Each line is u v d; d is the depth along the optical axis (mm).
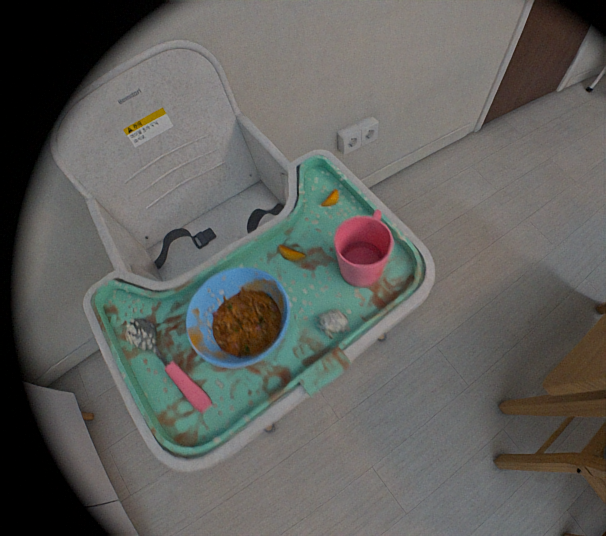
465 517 936
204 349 337
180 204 606
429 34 889
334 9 660
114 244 445
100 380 1039
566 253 1331
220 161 601
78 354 1019
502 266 1290
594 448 668
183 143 525
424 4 780
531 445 1028
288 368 372
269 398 358
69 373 1038
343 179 463
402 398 1075
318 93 845
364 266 344
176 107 473
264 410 348
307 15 637
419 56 946
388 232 364
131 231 570
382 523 924
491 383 1106
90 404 1004
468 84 1228
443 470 991
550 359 1147
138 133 459
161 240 635
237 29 575
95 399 1012
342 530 911
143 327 380
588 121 1710
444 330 1174
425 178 1449
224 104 524
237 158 621
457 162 1499
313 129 946
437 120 1318
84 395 1014
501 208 1405
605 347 584
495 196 1430
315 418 1038
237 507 920
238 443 325
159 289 388
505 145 1567
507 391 1097
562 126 1666
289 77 749
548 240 1352
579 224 1398
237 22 563
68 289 799
